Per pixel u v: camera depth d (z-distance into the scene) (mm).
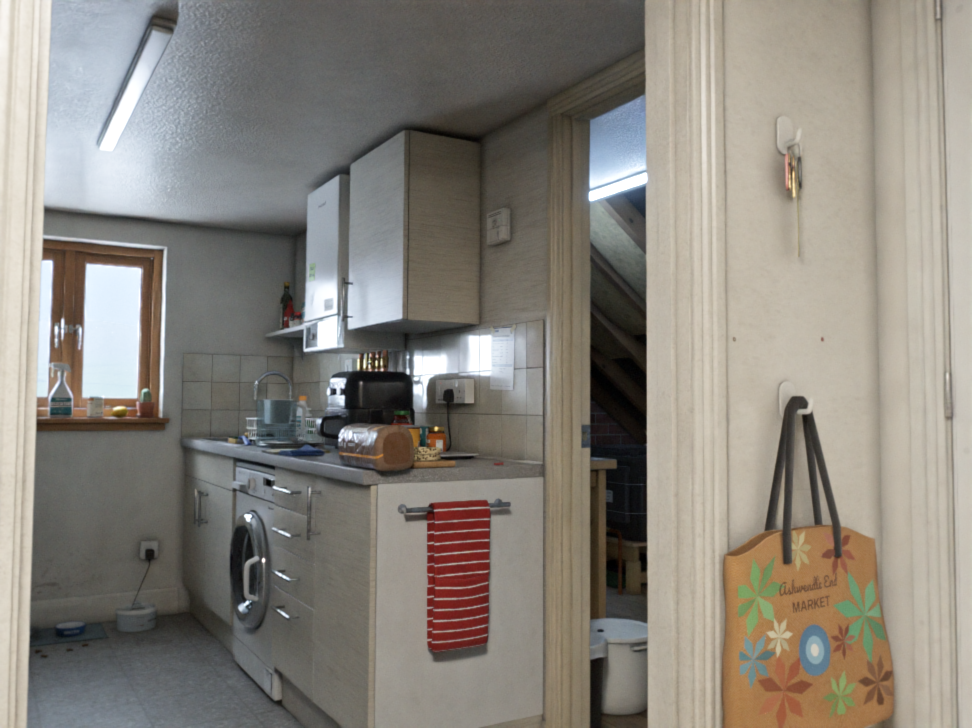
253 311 4704
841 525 1507
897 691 1526
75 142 3118
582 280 2616
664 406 1365
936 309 1479
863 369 1558
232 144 3135
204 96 2648
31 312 897
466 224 2994
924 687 1466
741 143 1419
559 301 2579
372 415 3136
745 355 1402
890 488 1553
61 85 2560
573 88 2540
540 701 2590
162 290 4542
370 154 3141
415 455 2472
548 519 2577
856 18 1594
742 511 1382
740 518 1379
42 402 4270
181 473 4471
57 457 4176
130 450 4349
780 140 1460
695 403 1331
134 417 4450
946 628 1444
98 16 2103
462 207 2989
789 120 1474
